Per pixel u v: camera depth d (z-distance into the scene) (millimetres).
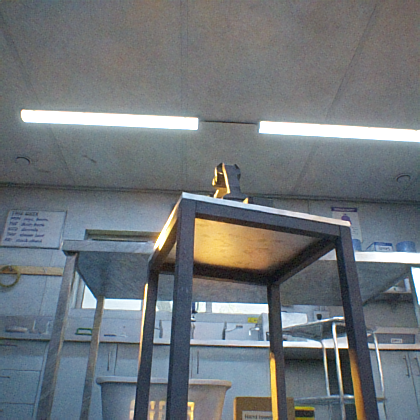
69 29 2701
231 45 2801
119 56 2899
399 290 4144
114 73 3041
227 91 3189
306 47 2803
